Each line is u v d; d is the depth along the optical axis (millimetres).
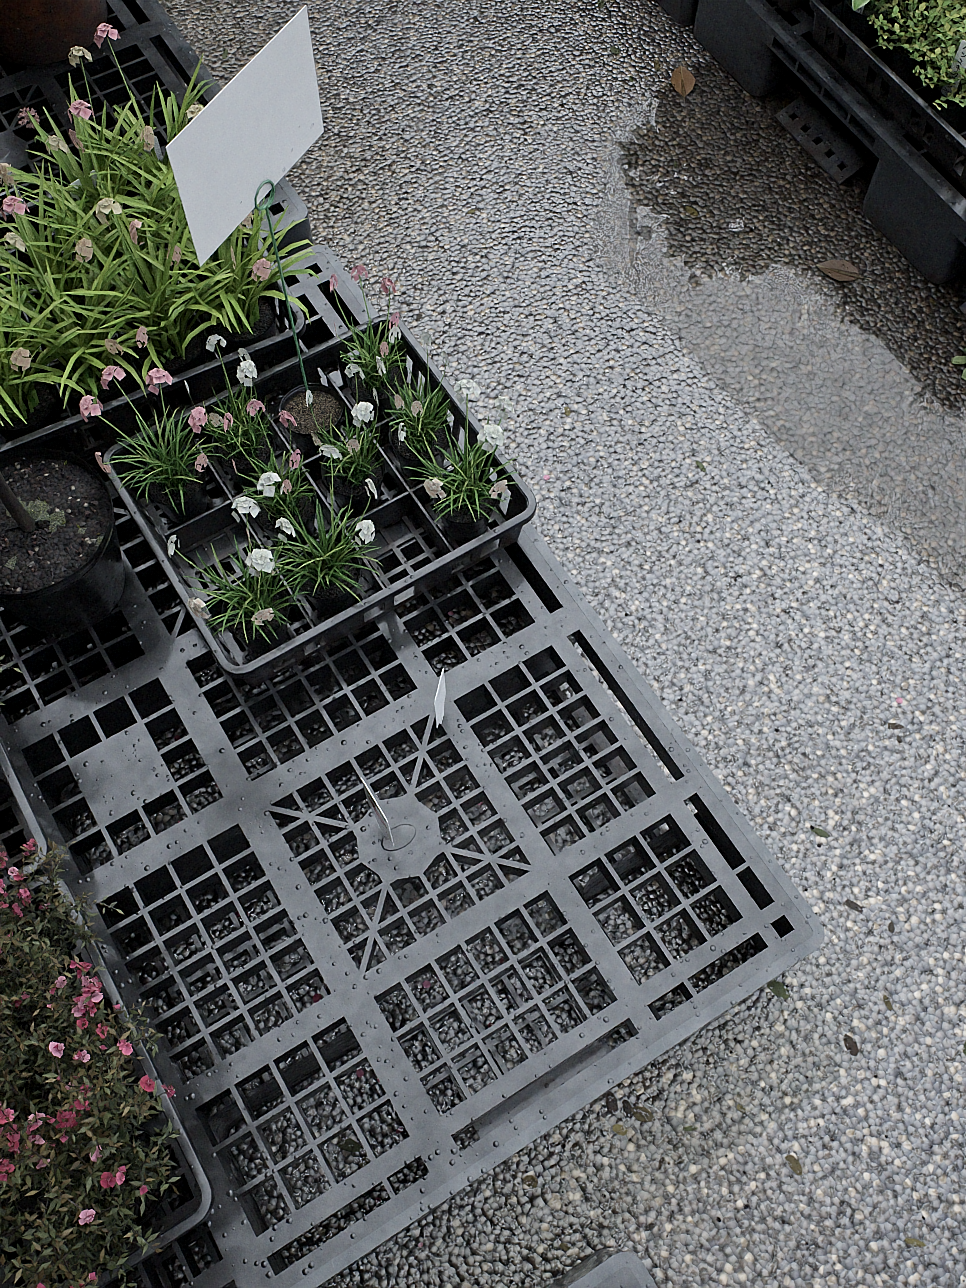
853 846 1456
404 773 1355
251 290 1480
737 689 1540
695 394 1731
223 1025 1216
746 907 1264
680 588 1600
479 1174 1155
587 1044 1206
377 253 1835
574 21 2050
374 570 1309
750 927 1256
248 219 1378
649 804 1310
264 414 1461
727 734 1515
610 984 1231
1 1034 974
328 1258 1125
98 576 1308
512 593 1428
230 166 1067
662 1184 1299
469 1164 1159
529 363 1751
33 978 1012
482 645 1564
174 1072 1193
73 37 1754
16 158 1697
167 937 1247
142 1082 920
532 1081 1195
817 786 1487
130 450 1411
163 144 1744
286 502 1361
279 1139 1315
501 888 1304
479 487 1371
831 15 1763
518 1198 1292
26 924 1074
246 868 1440
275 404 1526
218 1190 1149
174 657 1379
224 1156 1266
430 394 1392
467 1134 1319
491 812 1341
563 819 1312
